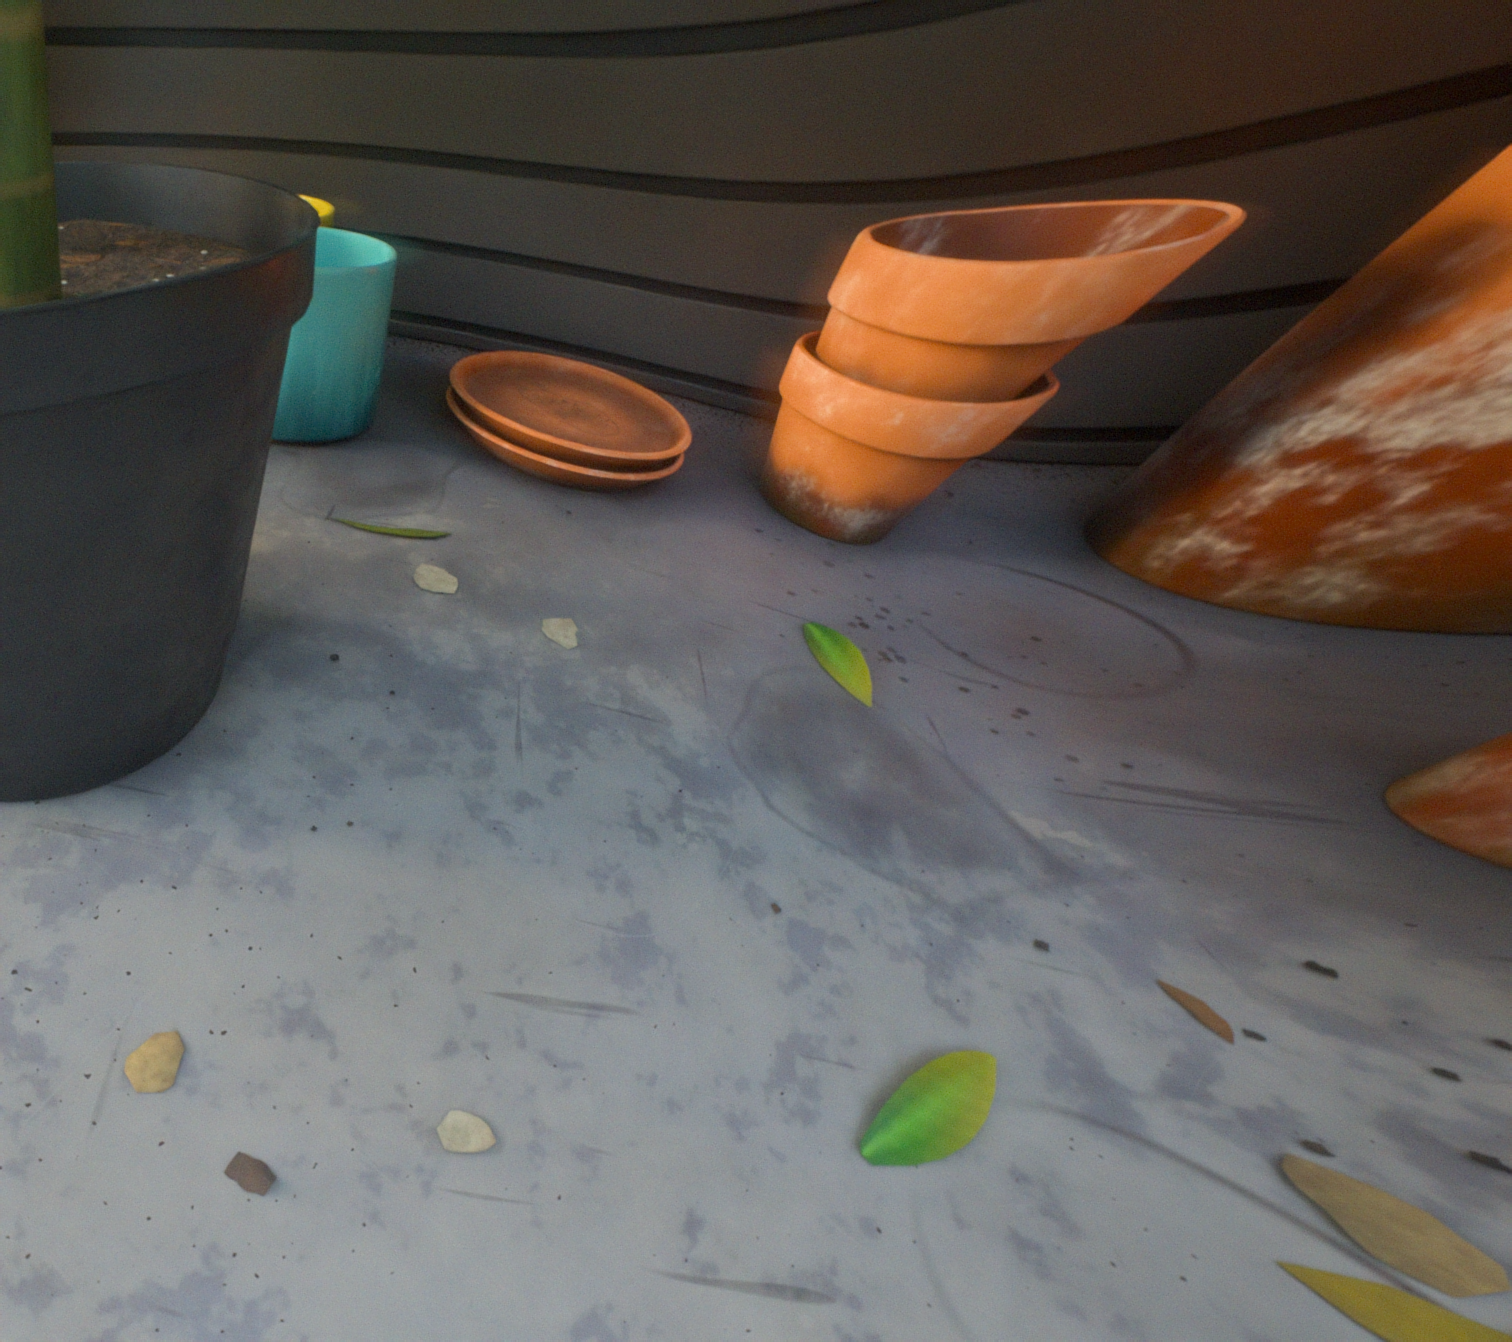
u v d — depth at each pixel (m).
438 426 0.611
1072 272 0.385
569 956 0.325
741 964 0.320
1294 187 0.515
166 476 0.250
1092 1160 0.264
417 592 0.469
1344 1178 0.263
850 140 0.523
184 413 0.234
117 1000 0.315
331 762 0.387
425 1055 0.301
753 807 0.373
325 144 0.619
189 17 0.570
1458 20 0.478
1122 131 0.505
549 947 0.327
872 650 0.456
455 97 0.563
